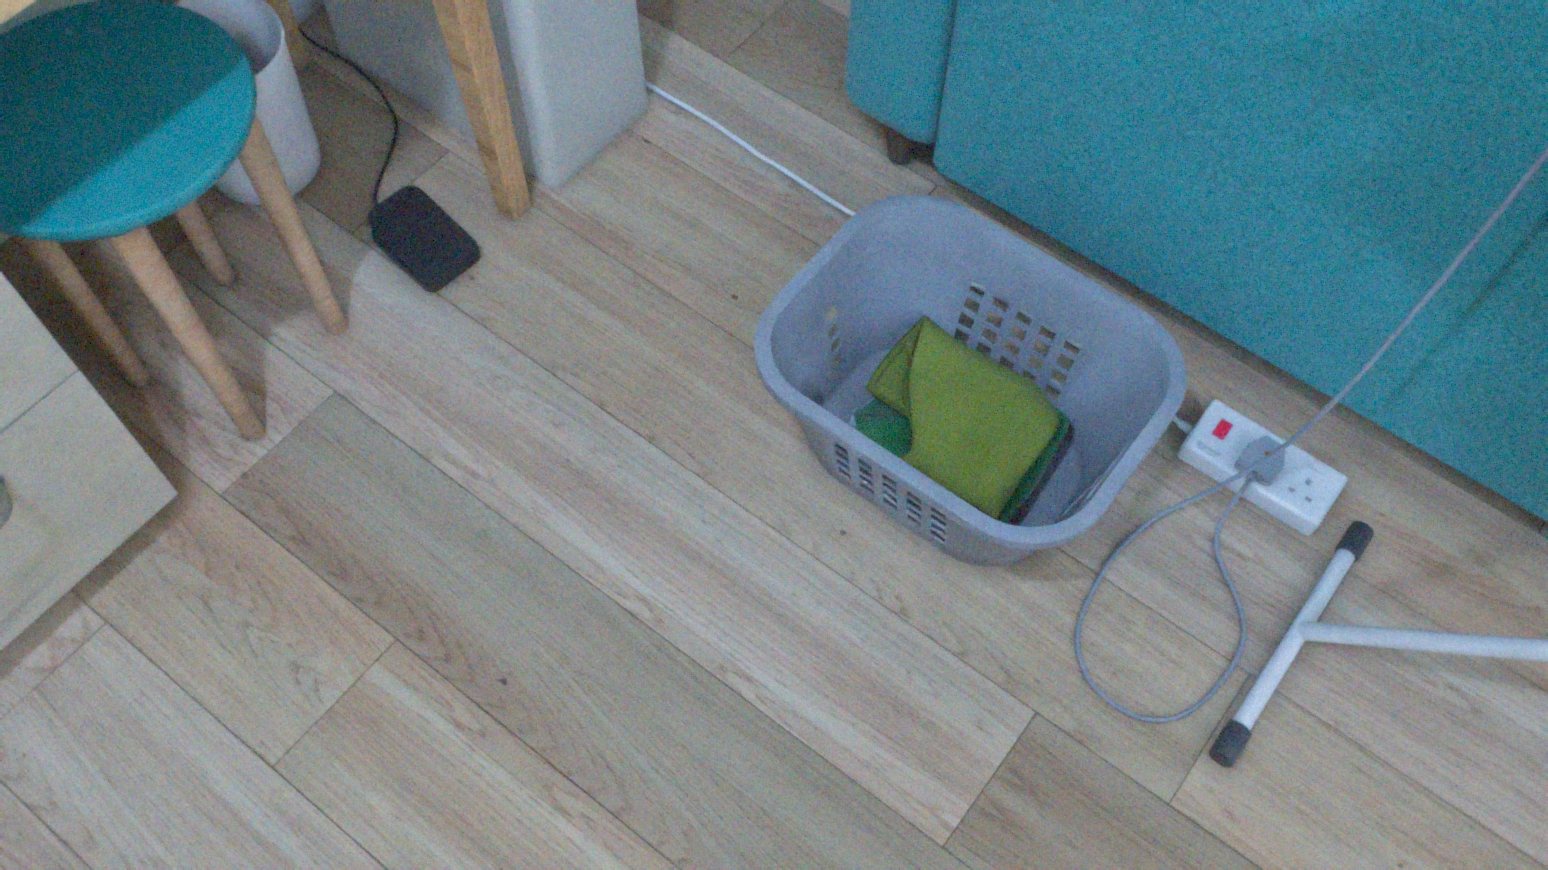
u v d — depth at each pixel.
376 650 1.557
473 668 1.548
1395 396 1.559
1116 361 1.588
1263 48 1.327
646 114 1.974
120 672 1.539
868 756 1.504
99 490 1.468
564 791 1.479
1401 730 1.528
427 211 1.818
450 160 1.925
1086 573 1.619
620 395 1.733
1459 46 1.195
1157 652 1.570
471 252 1.809
